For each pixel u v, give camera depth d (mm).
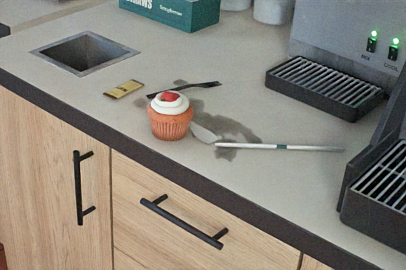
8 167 1412
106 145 1088
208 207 1021
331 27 1229
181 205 1062
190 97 1173
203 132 1061
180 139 1044
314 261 918
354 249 842
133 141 1036
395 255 835
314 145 1061
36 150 1300
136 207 1146
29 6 1524
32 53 1288
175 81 1224
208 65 1295
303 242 880
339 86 1188
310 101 1169
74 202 1279
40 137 1270
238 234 1000
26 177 1373
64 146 1224
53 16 1502
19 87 1202
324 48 1258
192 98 1170
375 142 908
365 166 903
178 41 1389
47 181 1318
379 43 1175
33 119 1262
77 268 1381
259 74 1276
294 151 1041
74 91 1163
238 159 1009
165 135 1028
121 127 1066
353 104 1191
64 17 1471
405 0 1107
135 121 1086
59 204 1322
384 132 915
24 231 1483
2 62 1248
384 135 921
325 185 965
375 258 828
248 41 1417
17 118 1303
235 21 1516
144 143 1029
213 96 1183
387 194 948
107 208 1209
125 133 1051
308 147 1041
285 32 1480
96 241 1282
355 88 1190
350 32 1206
